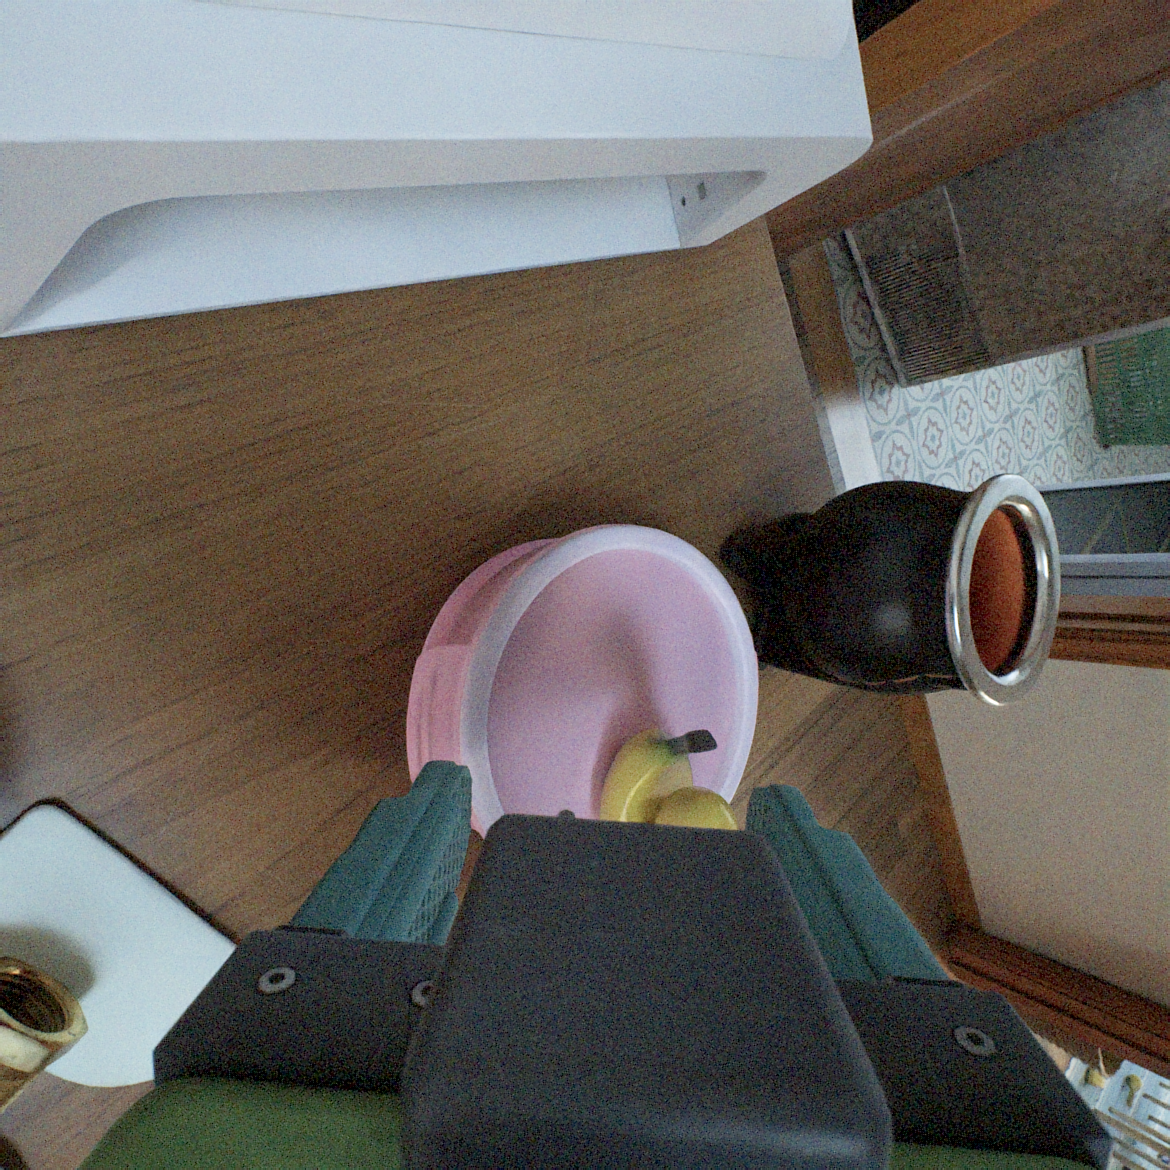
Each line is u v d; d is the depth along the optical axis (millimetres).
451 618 241
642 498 294
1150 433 2476
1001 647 280
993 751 1726
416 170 145
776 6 170
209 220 192
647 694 244
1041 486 2156
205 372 197
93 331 181
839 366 1651
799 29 181
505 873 62
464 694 198
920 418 1874
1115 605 1443
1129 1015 1705
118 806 188
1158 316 1330
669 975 50
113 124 104
